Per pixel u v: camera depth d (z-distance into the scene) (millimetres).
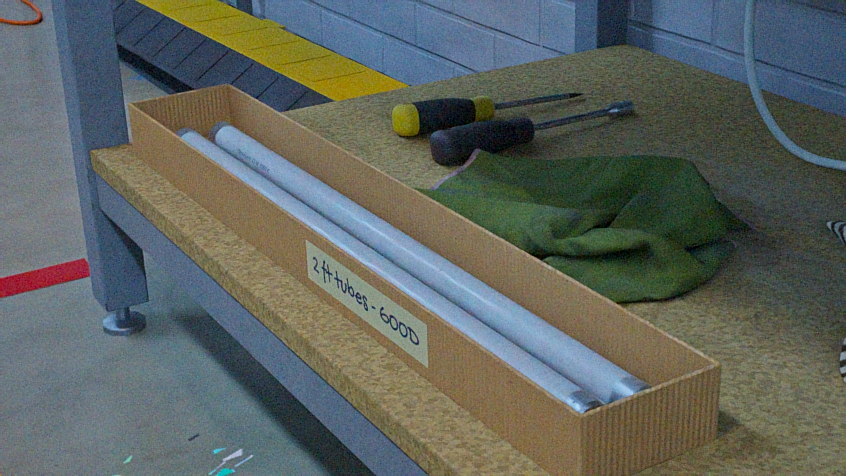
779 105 1309
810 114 1281
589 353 797
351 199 1080
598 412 695
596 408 696
